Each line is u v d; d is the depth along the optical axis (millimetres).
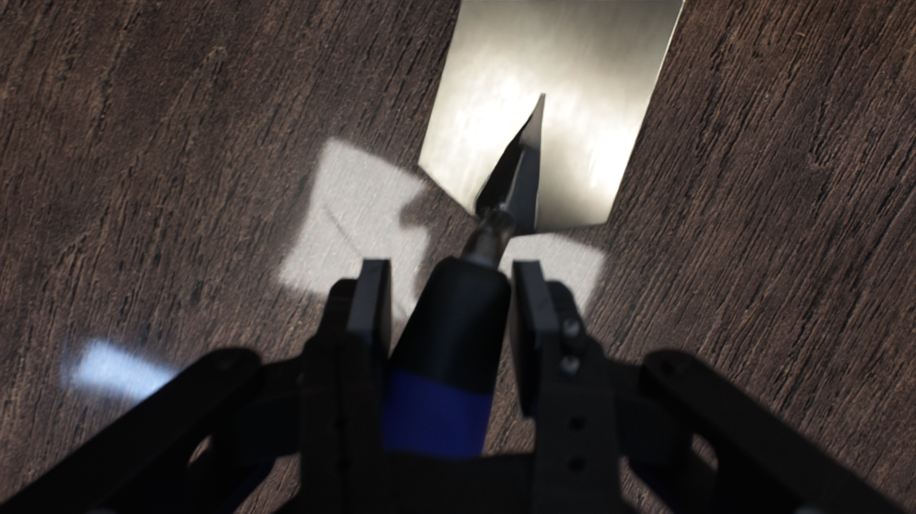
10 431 454
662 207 441
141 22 423
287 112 430
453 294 161
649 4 196
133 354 449
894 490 467
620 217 441
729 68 430
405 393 158
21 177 434
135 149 432
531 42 203
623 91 202
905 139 437
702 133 435
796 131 436
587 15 199
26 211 436
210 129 431
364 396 113
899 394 459
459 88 209
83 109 429
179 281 443
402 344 165
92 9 421
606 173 207
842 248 446
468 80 208
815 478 106
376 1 423
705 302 449
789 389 457
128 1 421
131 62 426
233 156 434
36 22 422
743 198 441
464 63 207
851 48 430
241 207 438
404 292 446
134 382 451
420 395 157
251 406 127
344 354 132
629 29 199
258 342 449
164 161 433
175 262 442
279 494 462
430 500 101
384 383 158
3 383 450
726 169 438
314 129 432
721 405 122
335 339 134
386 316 162
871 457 464
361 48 426
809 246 445
